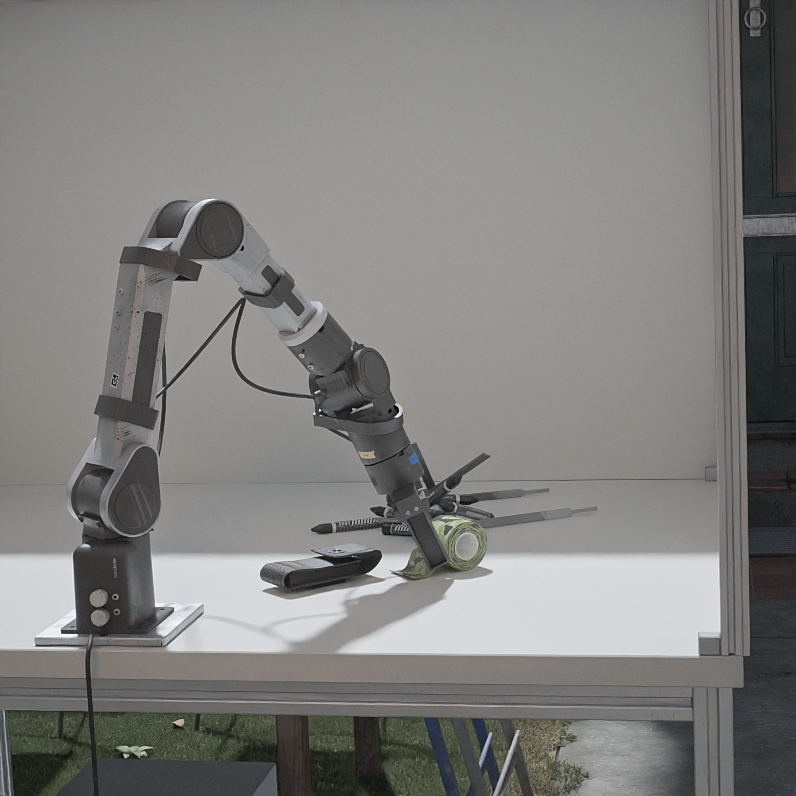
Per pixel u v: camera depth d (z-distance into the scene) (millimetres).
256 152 2435
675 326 2360
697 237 2339
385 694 1612
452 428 2437
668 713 1556
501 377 2414
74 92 2472
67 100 2475
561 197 2365
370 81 2392
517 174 2372
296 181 2430
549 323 2392
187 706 1641
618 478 2403
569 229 2369
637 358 2376
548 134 2357
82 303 2513
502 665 1568
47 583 1924
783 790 3490
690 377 2366
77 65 2466
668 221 2343
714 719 1558
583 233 2366
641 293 2363
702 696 1549
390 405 1856
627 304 2368
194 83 2438
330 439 2472
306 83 2408
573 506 2230
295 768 2999
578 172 2356
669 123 2325
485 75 2362
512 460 2427
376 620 1705
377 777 3652
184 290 2482
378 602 1776
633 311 2368
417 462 1873
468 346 2417
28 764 3835
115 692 1662
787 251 6220
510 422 2420
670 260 2350
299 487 2451
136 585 1675
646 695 1558
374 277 2428
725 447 1506
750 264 6249
